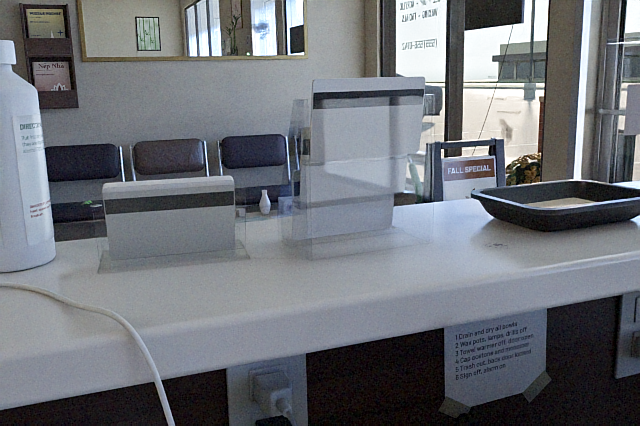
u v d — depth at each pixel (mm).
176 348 324
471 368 619
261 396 509
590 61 2706
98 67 4007
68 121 4002
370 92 426
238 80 4343
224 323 332
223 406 531
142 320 330
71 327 323
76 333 315
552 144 2908
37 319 335
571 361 667
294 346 348
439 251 445
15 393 299
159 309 345
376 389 584
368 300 361
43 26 3825
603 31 2686
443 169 3042
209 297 362
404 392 596
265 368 531
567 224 487
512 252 438
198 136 4315
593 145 2792
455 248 452
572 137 2774
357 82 420
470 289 385
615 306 675
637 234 478
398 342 583
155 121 4194
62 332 316
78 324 326
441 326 383
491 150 3176
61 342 306
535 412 662
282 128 4520
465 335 609
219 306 347
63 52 3842
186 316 334
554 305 412
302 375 547
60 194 4065
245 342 337
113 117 4095
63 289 382
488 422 641
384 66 4451
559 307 647
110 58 4007
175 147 4131
